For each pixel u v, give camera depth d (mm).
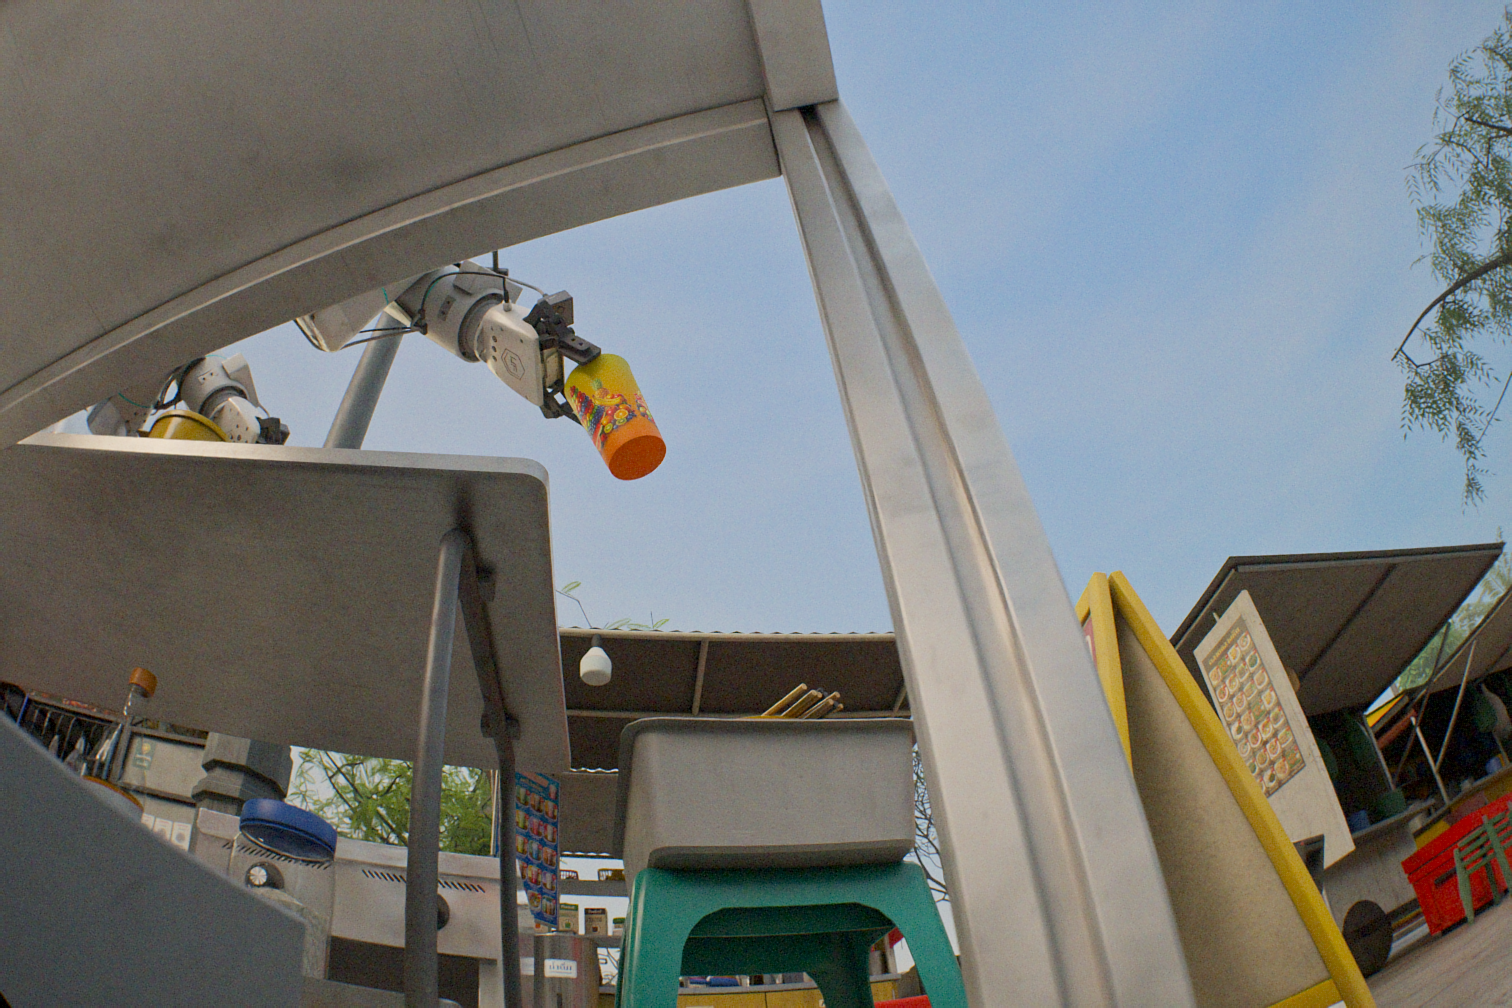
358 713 974
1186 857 822
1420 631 4091
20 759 70
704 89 433
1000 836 144
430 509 728
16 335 459
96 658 879
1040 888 135
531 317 912
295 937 117
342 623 838
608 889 3528
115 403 927
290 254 449
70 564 742
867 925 682
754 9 369
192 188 420
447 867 1562
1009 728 167
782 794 692
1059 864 142
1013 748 163
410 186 450
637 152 417
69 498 670
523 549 775
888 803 702
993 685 175
